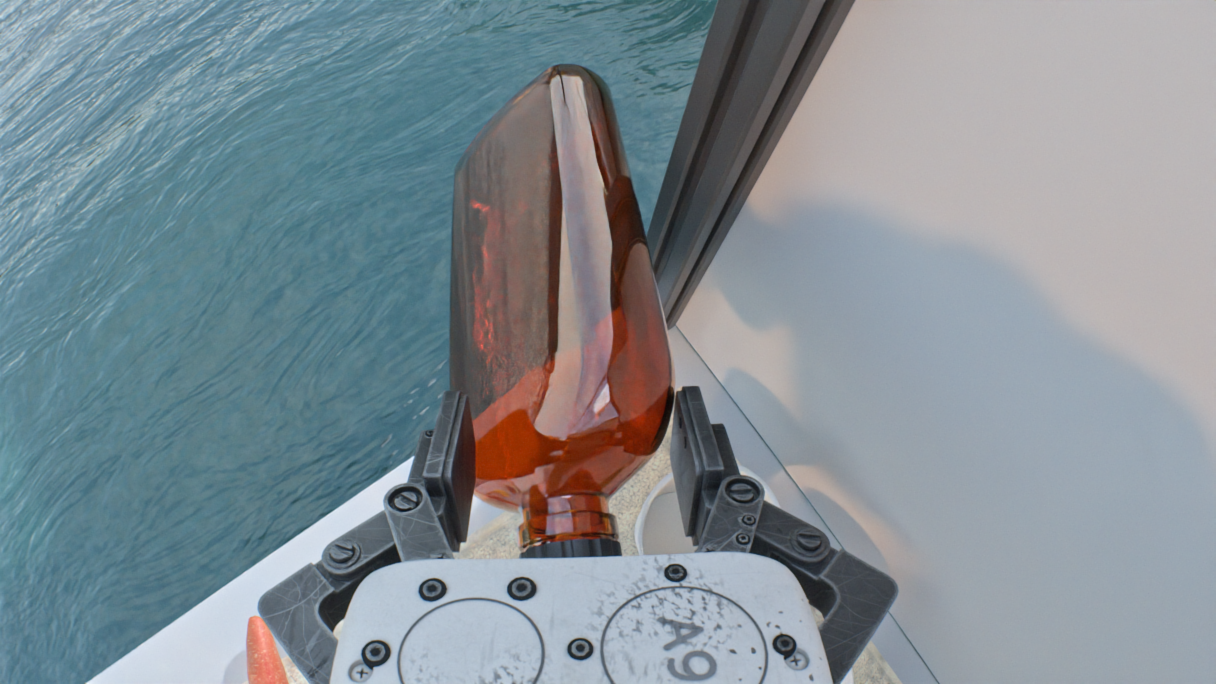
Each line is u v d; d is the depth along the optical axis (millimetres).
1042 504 200
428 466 152
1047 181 134
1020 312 168
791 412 366
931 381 230
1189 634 141
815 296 273
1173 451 129
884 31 153
